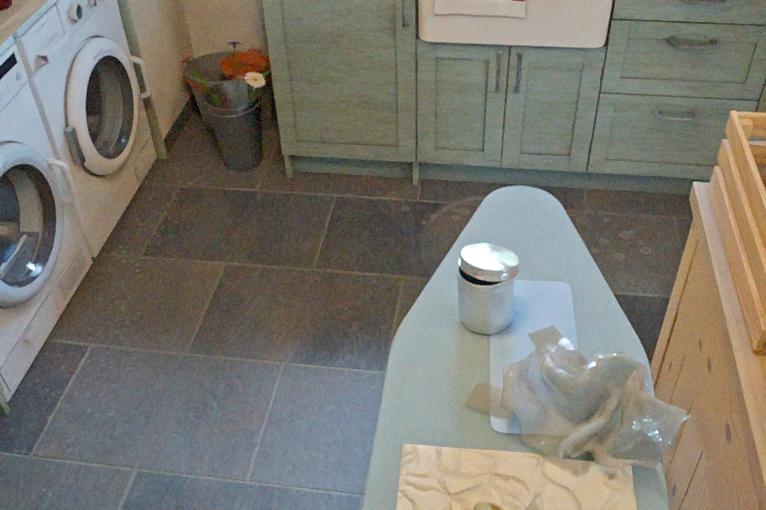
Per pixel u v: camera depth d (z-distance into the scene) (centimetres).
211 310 253.5
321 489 204.1
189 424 220.6
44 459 213.4
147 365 237.2
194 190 301.5
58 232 238.7
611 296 126.0
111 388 231.0
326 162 303.1
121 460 212.4
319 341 242.1
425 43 257.6
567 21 242.9
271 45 266.3
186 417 222.4
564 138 274.3
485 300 115.8
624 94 259.3
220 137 300.0
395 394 113.0
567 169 281.5
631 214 282.4
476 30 249.2
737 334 121.7
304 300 255.5
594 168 279.6
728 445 124.0
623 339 119.2
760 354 118.4
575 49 251.4
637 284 255.8
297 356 237.9
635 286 255.1
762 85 249.9
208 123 331.3
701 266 147.4
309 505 200.7
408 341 120.4
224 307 254.4
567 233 137.8
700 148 269.0
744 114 136.6
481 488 101.2
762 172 136.3
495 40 250.6
